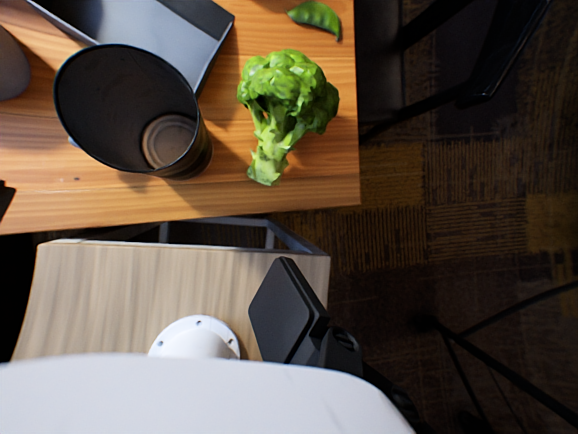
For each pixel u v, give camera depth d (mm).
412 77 1322
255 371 58
